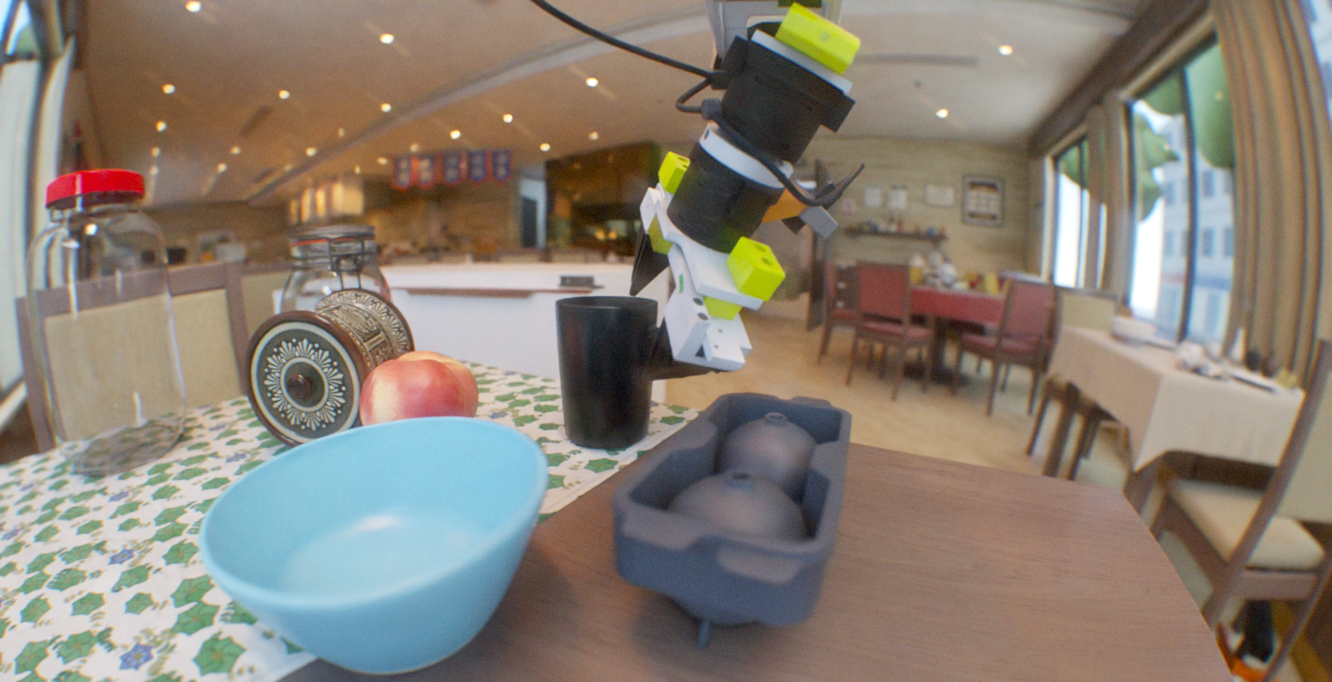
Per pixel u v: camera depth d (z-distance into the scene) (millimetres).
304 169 7120
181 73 2350
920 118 4323
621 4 2846
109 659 87
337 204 8014
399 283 1263
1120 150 1909
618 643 167
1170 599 124
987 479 288
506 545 137
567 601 191
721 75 257
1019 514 237
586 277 1051
